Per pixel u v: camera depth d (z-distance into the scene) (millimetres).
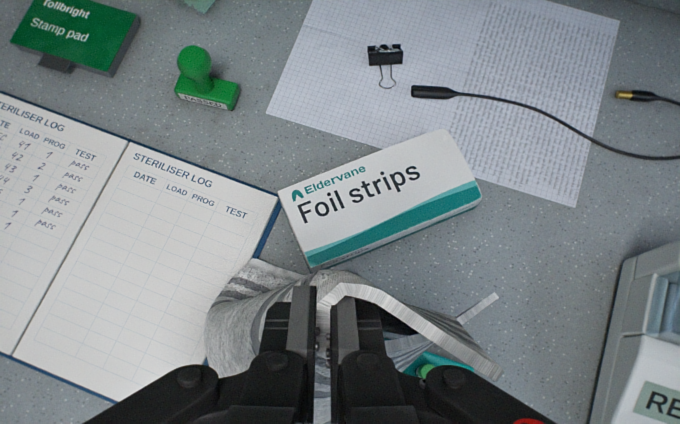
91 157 516
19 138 522
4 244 494
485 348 477
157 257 491
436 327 159
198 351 469
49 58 535
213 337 350
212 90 522
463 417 113
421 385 127
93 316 477
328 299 155
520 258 499
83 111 537
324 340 167
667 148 528
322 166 522
